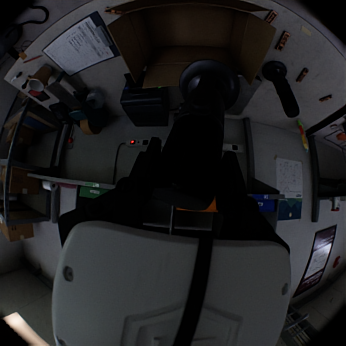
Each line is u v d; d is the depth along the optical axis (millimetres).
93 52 314
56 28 131
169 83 303
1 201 621
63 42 211
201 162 97
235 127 775
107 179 813
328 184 609
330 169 620
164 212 747
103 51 321
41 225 833
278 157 714
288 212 652
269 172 710
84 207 65
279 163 707
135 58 252
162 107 510
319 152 663
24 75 261
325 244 517
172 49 316
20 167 539
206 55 294
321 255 504
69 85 476
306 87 295
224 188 86
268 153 727
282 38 150
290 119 582
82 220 59
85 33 212
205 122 121
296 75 272
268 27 86
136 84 465
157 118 685
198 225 717
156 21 217
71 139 626
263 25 92
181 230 675
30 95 430
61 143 843
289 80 319
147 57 303
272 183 698
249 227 57
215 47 297
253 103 568
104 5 122
